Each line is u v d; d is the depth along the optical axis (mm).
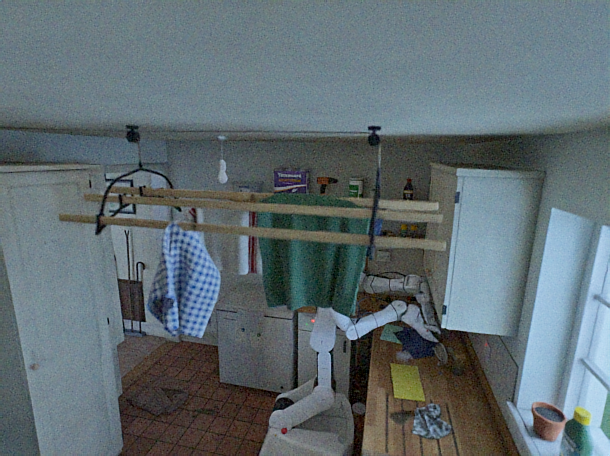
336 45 264
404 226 2771
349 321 1847
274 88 454
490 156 1999
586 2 185
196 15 211
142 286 3769
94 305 2051
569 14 200
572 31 227
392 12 200
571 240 1218
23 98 609
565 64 306
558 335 1299
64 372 1891
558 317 1285
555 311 1282
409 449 1414
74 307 1922
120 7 202
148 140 3083
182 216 3463
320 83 414
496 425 1551
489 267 1398
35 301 1707
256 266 1485
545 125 898
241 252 1457
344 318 1776
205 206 1129
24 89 511
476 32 230
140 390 2889
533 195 1304
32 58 328
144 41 264
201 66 340
